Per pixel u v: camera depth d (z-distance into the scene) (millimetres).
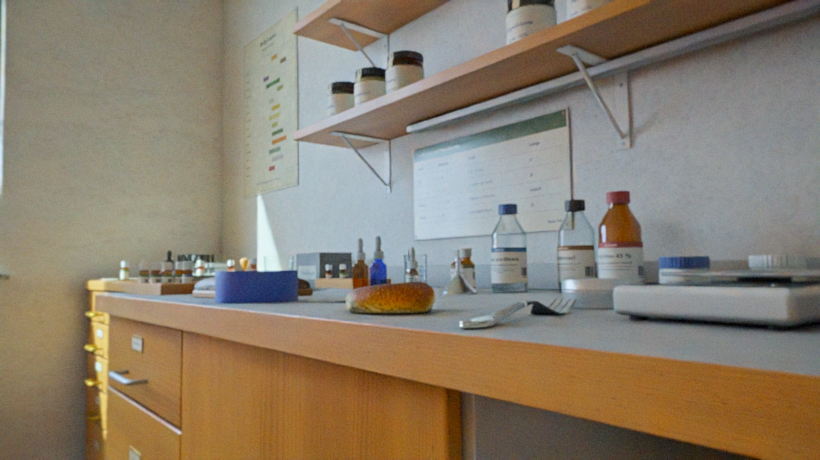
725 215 830
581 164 1018
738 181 818
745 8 743
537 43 853
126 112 2104
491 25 1197
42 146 1929
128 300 1035
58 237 1943
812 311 372
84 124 2014
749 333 358
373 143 1493
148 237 2127
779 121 781
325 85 1715
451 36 1291
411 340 416
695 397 260
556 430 486
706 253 849
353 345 474
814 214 747
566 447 494
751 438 242
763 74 798
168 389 920
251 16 2145
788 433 232
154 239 2141
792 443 231
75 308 1963
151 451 980
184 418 855
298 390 591
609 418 292
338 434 530
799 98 764
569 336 355
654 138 916
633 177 941
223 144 2328
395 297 536
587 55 884
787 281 465
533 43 859
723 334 355
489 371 356
